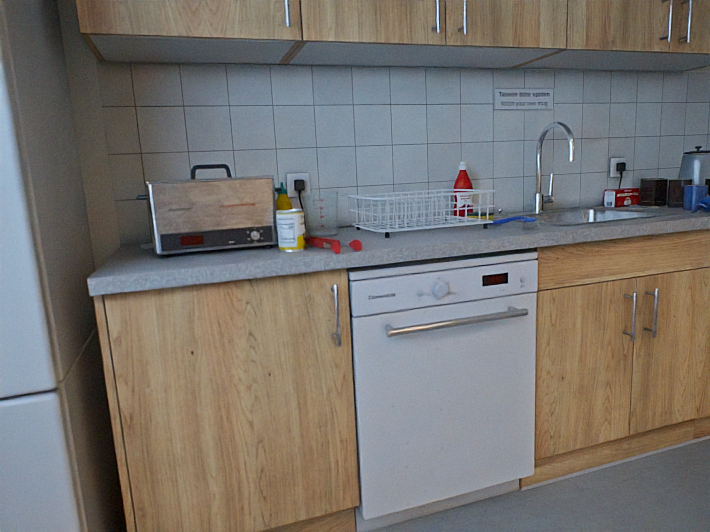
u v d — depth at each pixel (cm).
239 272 123.3
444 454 153.9
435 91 197.6
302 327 134.7
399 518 162.4
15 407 107.0
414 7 156.7
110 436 161.7
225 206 139.7
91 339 149.2
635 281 169.2
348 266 131.9
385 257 134.9
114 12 131.7
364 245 143.0
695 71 238.0
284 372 135.0
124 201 168.7
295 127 182.7
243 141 177.8
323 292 135.1
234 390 131.5
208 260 130.2
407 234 162.8
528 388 160.3
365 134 191.3
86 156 163.9
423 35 159.0
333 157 188.8
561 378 165.5
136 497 127.7
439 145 201.6
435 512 166.6
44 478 110.9
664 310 175.4
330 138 187.4
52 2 145.6
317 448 141.5
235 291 127.7
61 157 136.4
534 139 215.0
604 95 222.9
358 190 193.8
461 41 163.3
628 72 225.1
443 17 160.2
